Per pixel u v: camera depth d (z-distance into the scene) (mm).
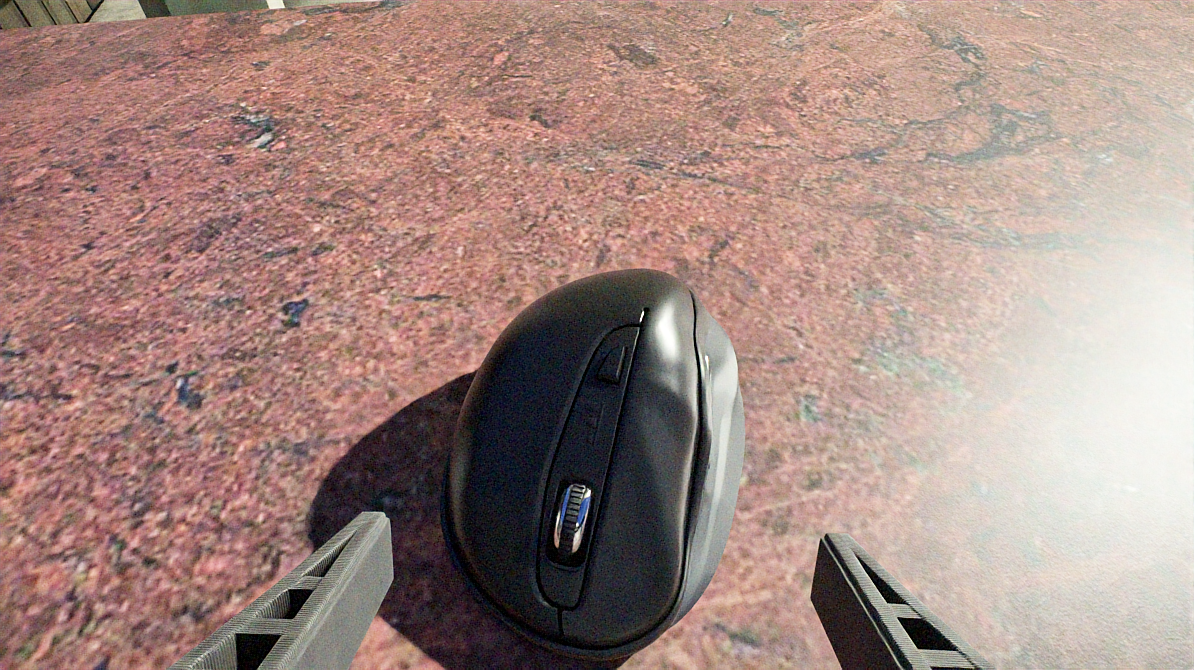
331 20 343
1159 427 169
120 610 134
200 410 169
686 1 368
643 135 267
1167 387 179
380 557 102
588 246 217
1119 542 147
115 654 128
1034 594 139
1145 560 144
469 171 247
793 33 340
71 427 164
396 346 185
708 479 147
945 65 316
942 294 203
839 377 179
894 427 168
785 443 164
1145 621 135
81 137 259
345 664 89
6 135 259
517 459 132
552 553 129
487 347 185
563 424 132
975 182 247
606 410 132
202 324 190
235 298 197
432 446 162
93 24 335
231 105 279
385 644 130
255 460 159
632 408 131
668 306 143
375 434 164
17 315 191
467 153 255
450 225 224
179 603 135
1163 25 354
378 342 186
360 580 93
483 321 192
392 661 128
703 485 142
